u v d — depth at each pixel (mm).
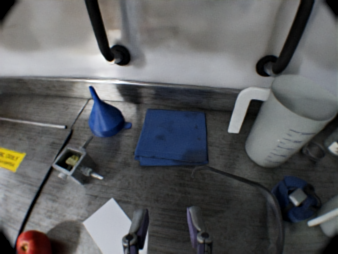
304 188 294
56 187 339
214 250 267
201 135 405
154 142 397
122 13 322
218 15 300
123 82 441
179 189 335
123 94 473
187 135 407
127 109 477
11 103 513
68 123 450
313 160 362
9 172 351
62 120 458
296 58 332
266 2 267
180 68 401
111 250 269
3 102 520
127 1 303
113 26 345
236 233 282
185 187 337
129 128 434
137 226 136
